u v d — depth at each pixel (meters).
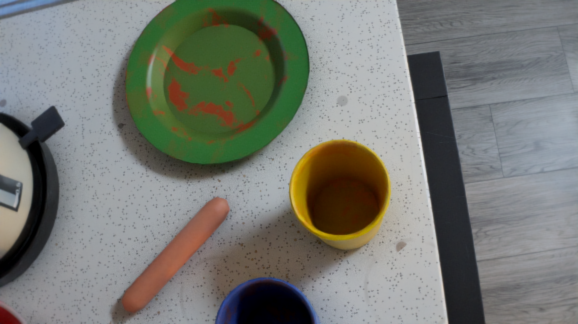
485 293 1.393
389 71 0.590
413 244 0.548
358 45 0.601
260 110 0.594
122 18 0.647
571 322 1.347
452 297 0.577
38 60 0.650
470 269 0.581
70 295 0.580
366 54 0.598
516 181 1.445
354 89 0.591
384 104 0.583
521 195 1.436
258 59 0.608
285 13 0.600
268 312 0.548
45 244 0.594
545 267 1.387
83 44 0.646
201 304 0.561
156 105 0.601
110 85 0.629
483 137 1.483
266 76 0.602
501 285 1.392
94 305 0.574
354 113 0.585
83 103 0.629
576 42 1.507
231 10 0.613
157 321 0.562
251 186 0.581
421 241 0.547
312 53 0.606
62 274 0.586
